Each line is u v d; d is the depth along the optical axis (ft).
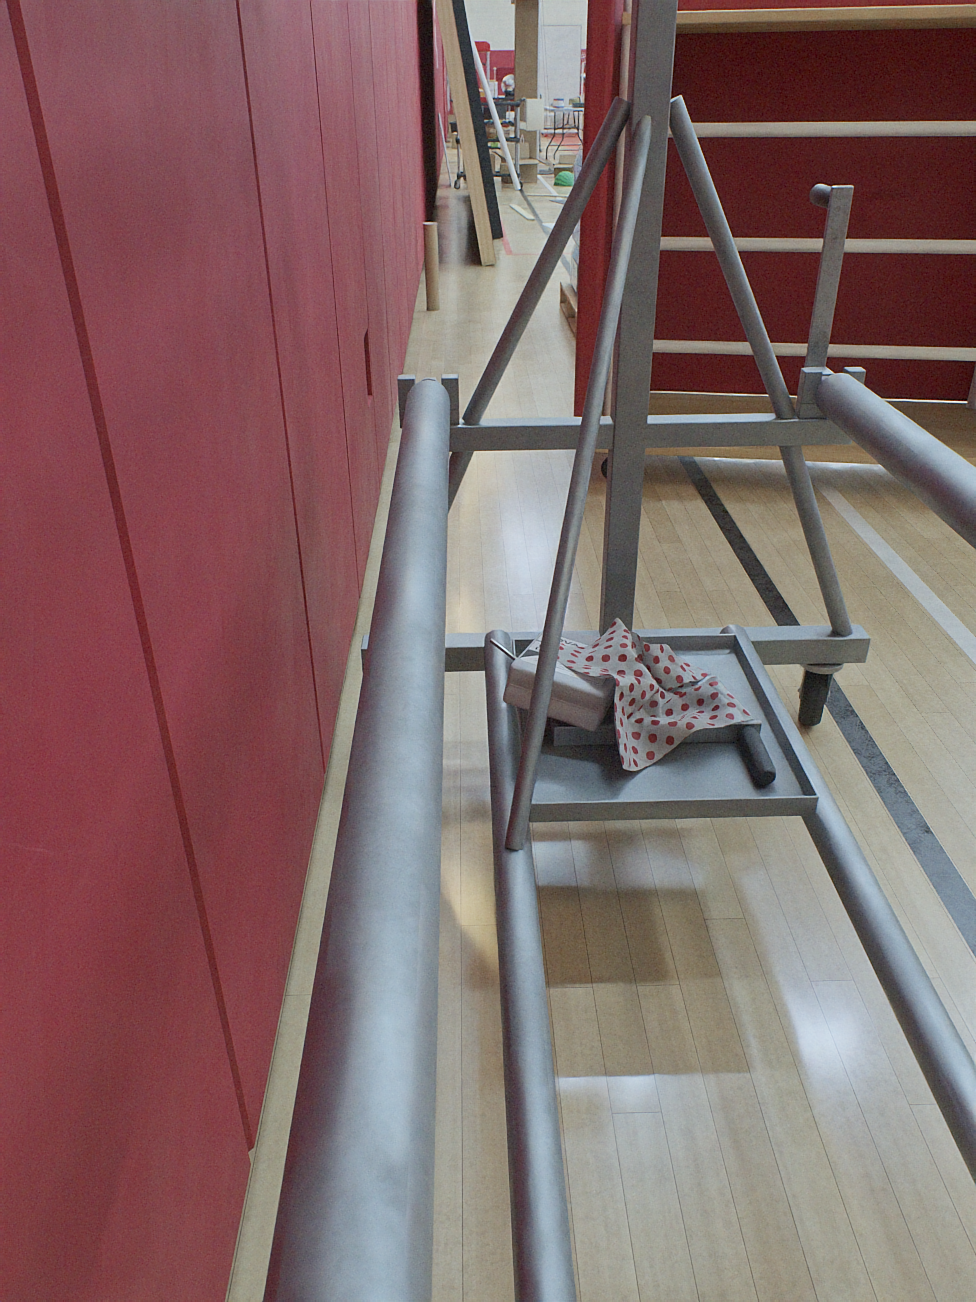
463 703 6.181
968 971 4.278
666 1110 3.714
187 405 2.603
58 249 1.828
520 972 3.355
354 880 1.744
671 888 4.739
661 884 4.764
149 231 2.316
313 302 4.860
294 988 4.237
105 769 1.964
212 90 2.942
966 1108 2.906
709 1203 3.404
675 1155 3.558
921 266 9.632
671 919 4.563
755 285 9.965
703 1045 3.964
